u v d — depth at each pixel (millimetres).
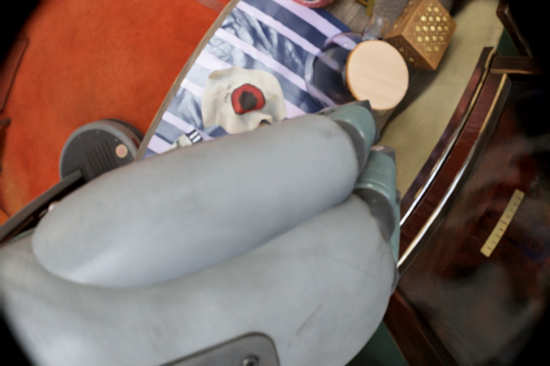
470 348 146
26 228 508
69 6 794
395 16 382
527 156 171
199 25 988
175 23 965
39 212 587
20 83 862
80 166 895
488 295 159
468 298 177
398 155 412
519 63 123
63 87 949
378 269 53
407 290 212
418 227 173
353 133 53
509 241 163
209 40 362
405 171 380
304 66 397
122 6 877
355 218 52
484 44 295
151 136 398
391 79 297
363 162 54
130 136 937
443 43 351
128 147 918
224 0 962
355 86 295
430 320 171
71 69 928
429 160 190
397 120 457
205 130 409
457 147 169
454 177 161
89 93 994
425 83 420
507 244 164
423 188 186
